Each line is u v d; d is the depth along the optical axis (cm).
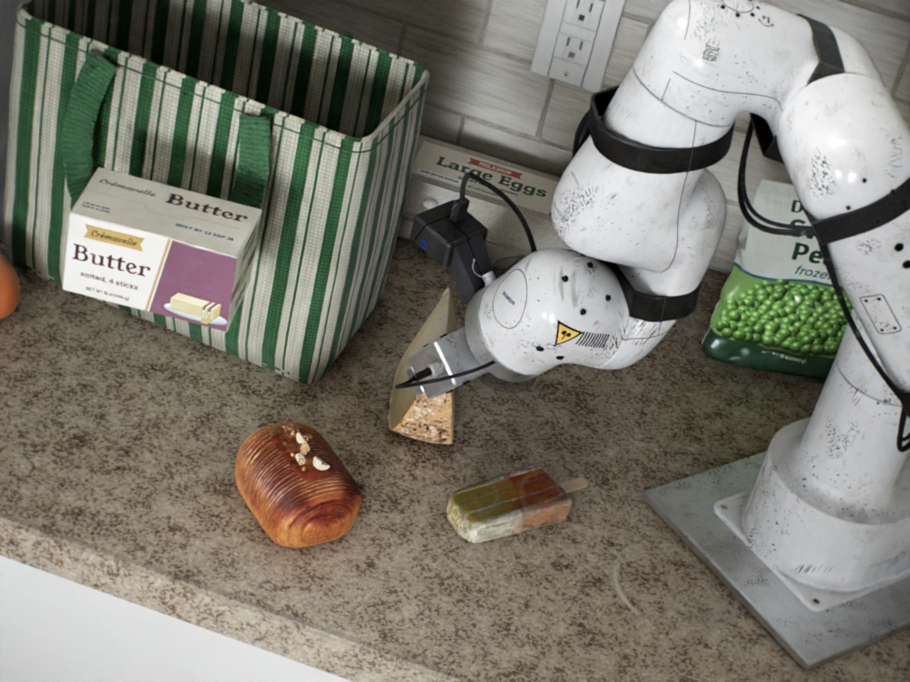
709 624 138.2
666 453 153.8
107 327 151.8
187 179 143.5
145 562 131.2
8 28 150.3
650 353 165.0
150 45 156.4
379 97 151.0
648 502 147.7
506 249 166.8
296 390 150.3
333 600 132.0
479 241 136.3
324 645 130.1
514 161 177.6
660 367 163.6
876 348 119.9
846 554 139.8
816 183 112.0
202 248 129.0
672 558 143.3
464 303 136.9
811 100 114.6
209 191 143.4
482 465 147.6
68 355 147.8
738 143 170.2
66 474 136.7
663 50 116.8
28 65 143.5
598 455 151.7
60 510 133.6
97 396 144.6
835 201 111.7
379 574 135.1
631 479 150.1
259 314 147.9
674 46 116.1
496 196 167.5
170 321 152.2
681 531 144.9
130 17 155.6
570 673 131.1
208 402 146.8
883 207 111.3
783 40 116.6
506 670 130.0
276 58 152.5
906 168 111.1
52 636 138.3
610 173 120.9
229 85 155.6
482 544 140.0
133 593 132.4
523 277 128.0
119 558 131.1
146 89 140.6
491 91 174.1
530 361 130.6
